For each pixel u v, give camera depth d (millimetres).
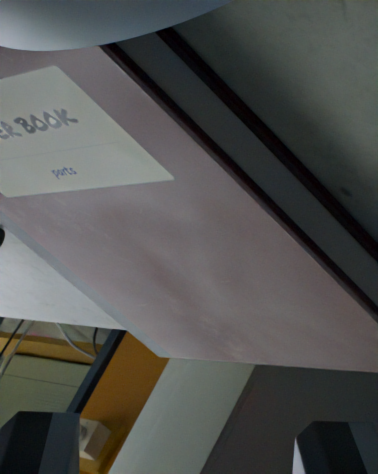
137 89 355
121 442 2737
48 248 498
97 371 2984
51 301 621
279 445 1890
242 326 472
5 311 673
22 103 397
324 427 145
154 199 413
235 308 460
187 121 360
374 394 1980
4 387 3311
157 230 433
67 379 3157
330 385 1946
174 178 393
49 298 619
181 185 394
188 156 376
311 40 333
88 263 491
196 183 388
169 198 407
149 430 2114
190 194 397
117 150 394
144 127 373
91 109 379
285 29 334
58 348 3179
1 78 389
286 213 391
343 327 430
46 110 393
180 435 1975
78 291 590
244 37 346
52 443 136
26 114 402
